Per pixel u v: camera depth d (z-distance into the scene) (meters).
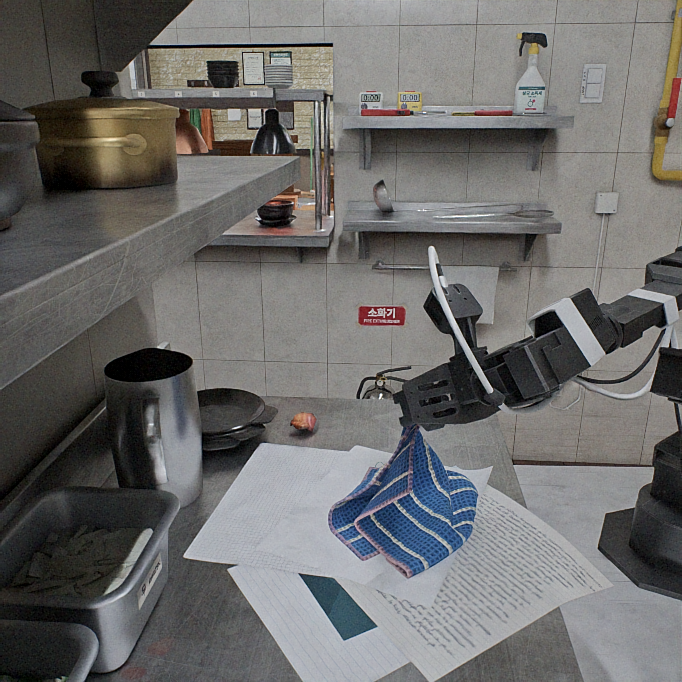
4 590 0.606
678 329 2.372
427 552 0.719
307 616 0.653
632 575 0.866
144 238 0.382
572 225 2.278
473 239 2.322
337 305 2.446
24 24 0.719
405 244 2.348
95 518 0.699
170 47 2.276
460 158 2.233
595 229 2.276
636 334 0.635
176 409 0.785
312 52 7.344
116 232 0.373
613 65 2.098
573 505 1.035
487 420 1.069
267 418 0.991
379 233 2.342
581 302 0.608
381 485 0.762
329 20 2.121
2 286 0.258
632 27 2.058
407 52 2.134
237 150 4.029
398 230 2.083
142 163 0.584
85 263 0.310
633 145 2.174
